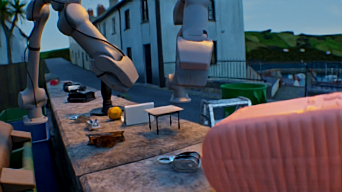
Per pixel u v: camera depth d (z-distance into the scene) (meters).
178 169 0.419
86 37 0.550
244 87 3.228
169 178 0.399
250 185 0.260
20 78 6.016
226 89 2.825
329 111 0.189
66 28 0.544
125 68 0.590
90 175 0.417
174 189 0.362
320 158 0.197
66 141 0.630
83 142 0.609
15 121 1.340
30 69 0.766
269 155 0.233
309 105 0.225
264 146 0.234
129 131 0.691
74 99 1.387
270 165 0.235
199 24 0.530
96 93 1.649
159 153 0.533
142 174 0.418
